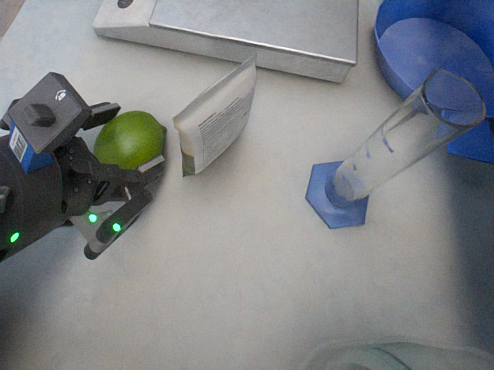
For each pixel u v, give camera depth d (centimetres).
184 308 37.9
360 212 41.7
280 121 47.3
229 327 37.3
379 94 49.5
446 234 41.7
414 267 40.1
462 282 39.7
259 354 36.5
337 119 47.6
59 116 26.2
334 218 41.3
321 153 45.5
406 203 43.0
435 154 45.8
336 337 37.2
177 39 48.5
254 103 48.4
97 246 30.6
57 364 36.1
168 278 39.1
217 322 37.5
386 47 52.7
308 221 41.8
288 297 38.5
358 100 49.0
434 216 42.5
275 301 38.3
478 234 41.9
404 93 46.6
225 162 44.7
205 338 36.9
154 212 41.9
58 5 55.6
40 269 39.4
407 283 39.5
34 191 27.8
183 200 42.6
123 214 32.5
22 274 39.2
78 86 49.2
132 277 39.1
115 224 31.4
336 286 39.1
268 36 45.2
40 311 37.8
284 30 45.7
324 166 44.0
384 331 37.6
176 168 44.3
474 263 40.6
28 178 27.8
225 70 50.7
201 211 42.1
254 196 42.9
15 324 37.4
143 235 40.9
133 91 49.0
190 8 47.1
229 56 49.3
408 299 38.8
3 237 26.0
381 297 38.8
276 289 38.8
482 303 39.0
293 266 39.8
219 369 36.0
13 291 38.6
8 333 37.1
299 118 47.6
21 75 49.9
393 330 37.7
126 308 37.9
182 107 48.0
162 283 38.9
